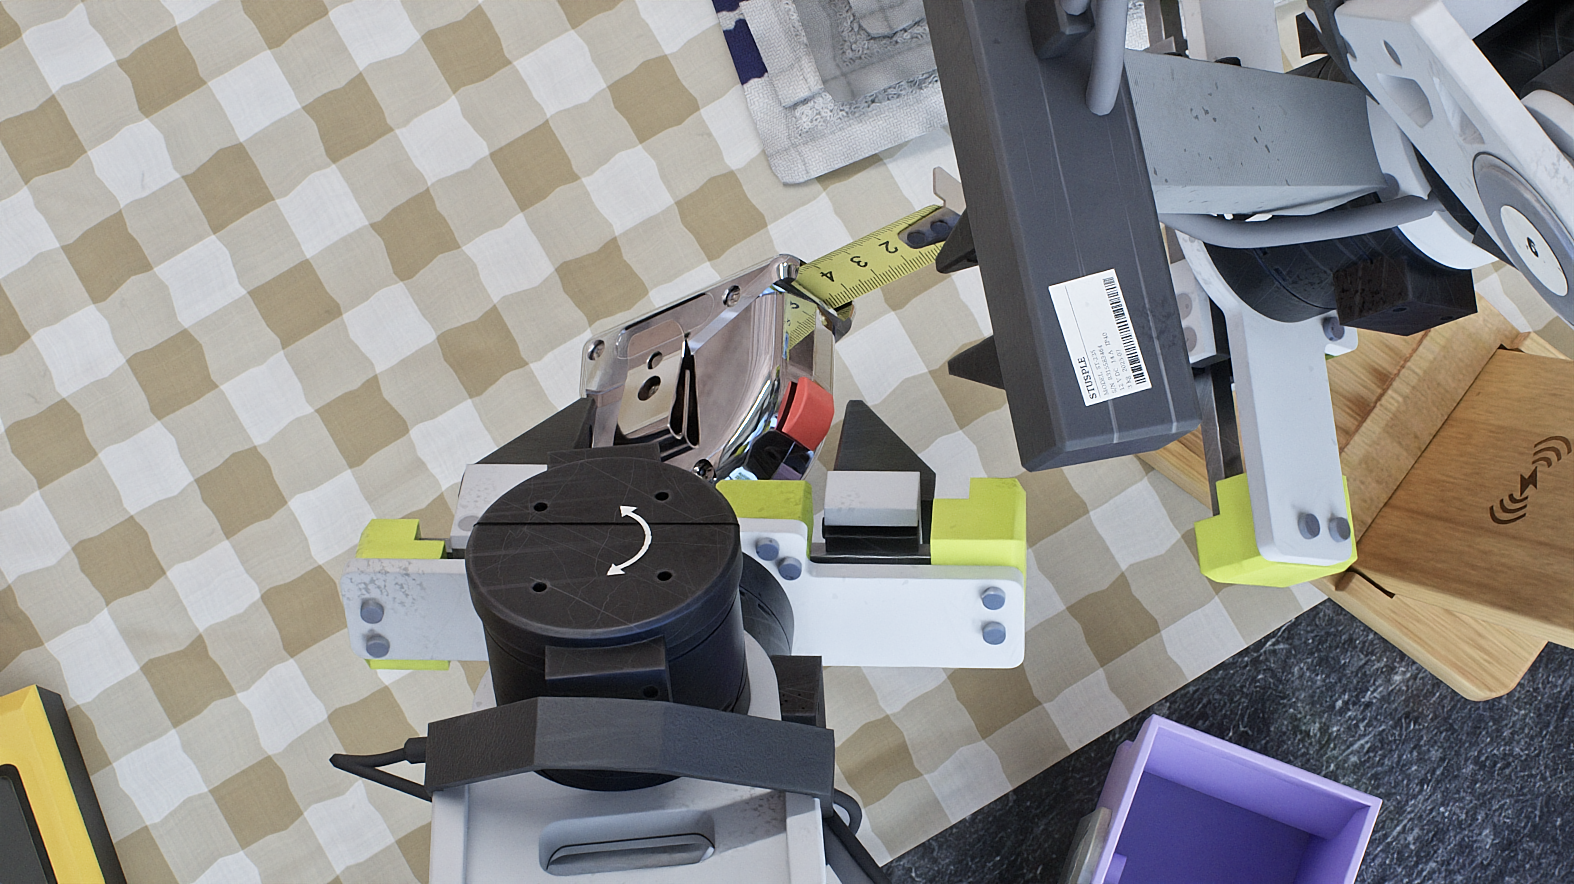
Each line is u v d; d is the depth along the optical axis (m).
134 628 0.985
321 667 0.979
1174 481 0.985
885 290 0.997
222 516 0.988
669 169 1.001
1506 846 0.979
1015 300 0.669
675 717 0.694
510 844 0.718
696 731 0.697
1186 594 0.986
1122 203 0.670
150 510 0.989
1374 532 0.966
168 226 0.998
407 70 1.004
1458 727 0.983
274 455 0.990
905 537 0.847
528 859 0.715
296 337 0.995
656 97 1.003
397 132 1.002
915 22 0.982
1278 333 0.797
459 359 0.994
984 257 0.683
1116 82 0.662
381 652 0.849
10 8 1.006
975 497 0.836
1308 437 0.795
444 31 1.005
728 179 1.000
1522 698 0.984
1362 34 0.691
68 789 0.944
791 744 0.710
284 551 0.986
